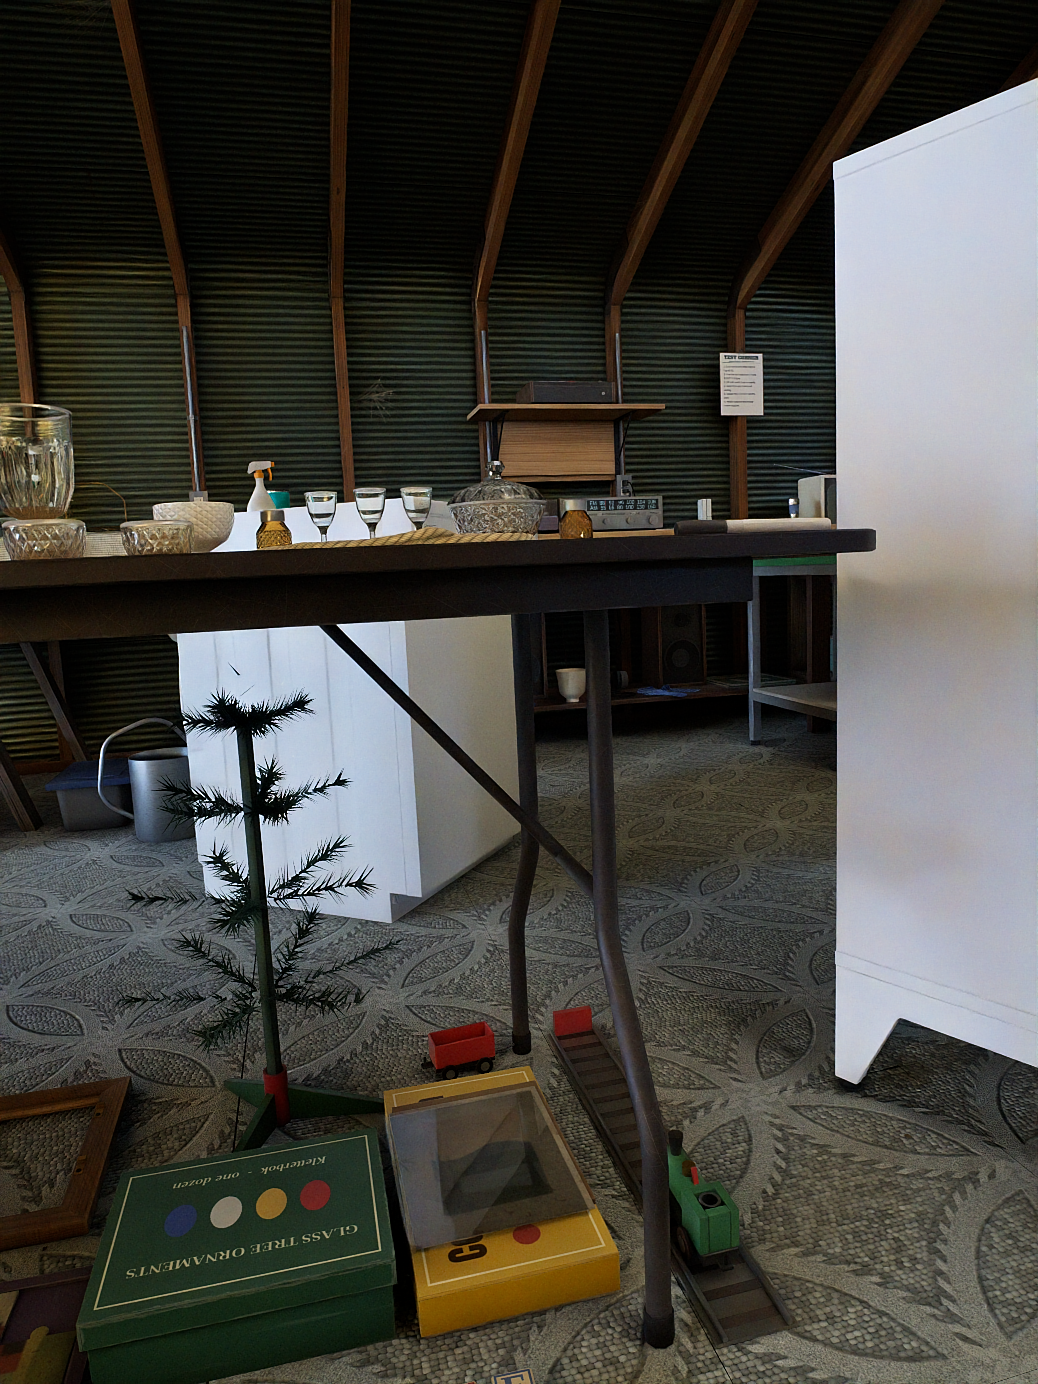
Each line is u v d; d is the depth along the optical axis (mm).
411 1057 1352
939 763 1057
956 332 983
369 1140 1010
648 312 4110
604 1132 1142
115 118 2936
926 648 1053
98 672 3724
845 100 3210
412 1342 841
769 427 4329
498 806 2168
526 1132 1063
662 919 1840
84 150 3035
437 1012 1489
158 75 2807
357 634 1820
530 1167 999
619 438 4040
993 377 959
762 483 4354
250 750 1119
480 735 2076
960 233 967
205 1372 804
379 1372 809
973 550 998
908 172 1002
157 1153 1143
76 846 2559
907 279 1018
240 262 3608
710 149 3392
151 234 3433
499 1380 756
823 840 2308
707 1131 1141
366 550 579
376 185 3358
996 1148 1077
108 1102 1224
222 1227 880
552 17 2651
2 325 3493
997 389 957
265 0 2629
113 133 2985
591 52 2941
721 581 711
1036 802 976
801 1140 1113
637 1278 906
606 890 884
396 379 3883
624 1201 1020
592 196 3554
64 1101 1238
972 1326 826
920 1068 1257
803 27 2944
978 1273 888
